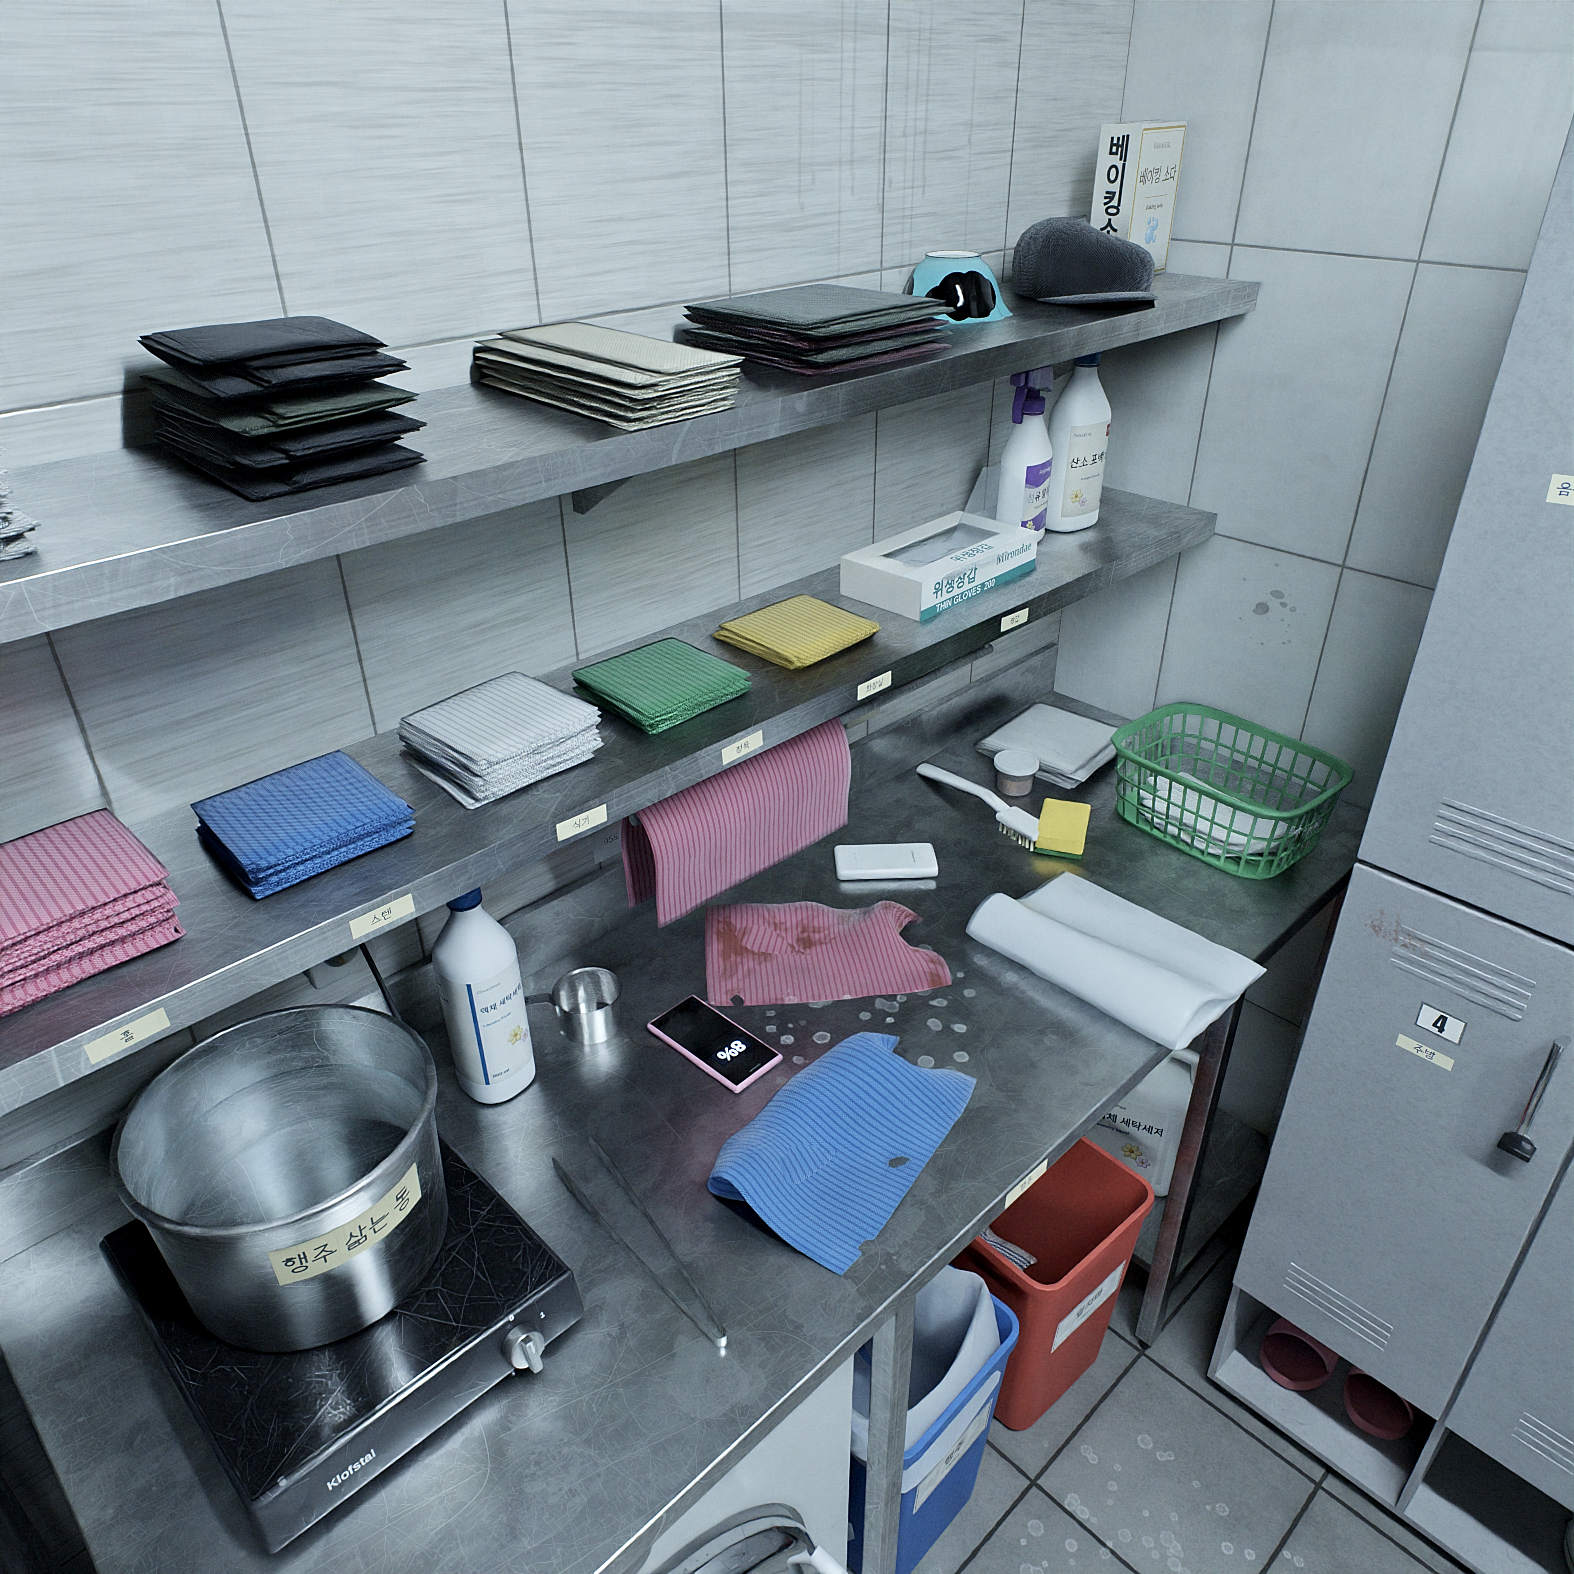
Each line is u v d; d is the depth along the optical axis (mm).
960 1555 1690
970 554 1488
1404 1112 1428
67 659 979
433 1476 943
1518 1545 1653
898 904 1502
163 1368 1005
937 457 1674
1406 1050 1395
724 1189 1168
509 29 1040
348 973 1248
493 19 1028
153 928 907
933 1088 1262
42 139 841
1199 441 1774
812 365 1158
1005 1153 1217
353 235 1013
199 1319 980
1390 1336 1569
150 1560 891
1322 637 1749
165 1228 869
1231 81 1559
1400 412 1560
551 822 1067
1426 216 1456
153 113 882
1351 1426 1800
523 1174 1200
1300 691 1805
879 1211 1155
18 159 836
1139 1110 1941
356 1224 918
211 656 1061
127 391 937
